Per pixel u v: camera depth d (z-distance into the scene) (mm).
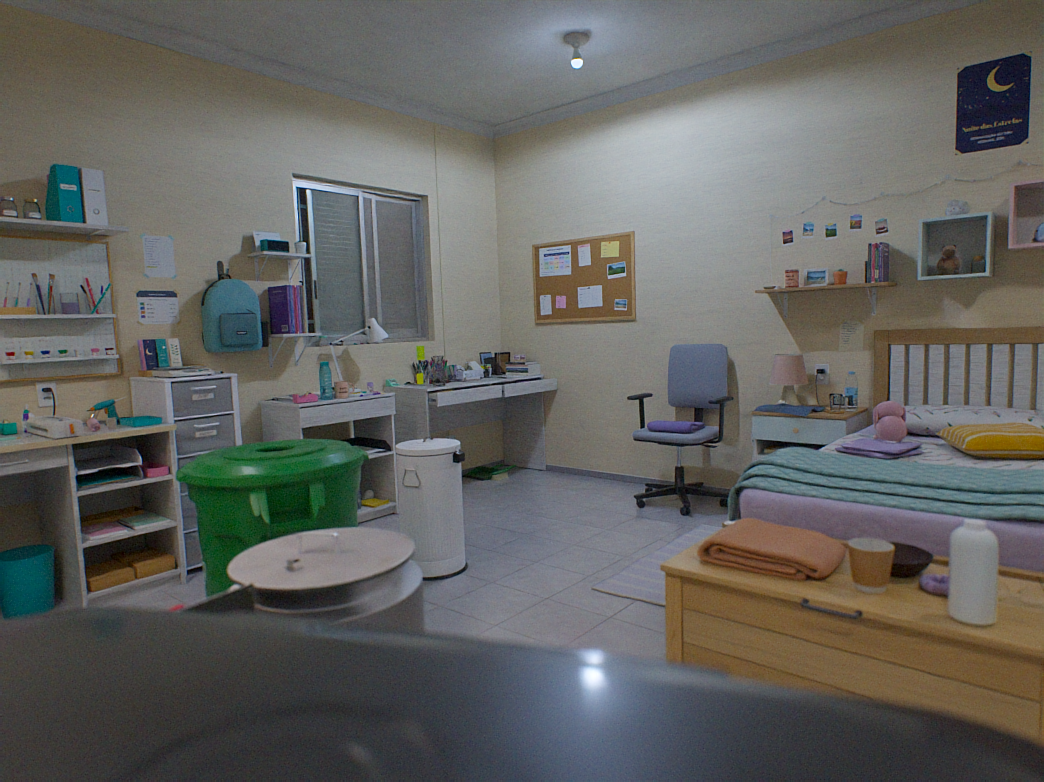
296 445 2363
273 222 3975
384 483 4259
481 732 504
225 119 3737
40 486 3059
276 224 3990
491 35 3644
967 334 3424
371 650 641
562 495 4539
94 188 3081
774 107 3958
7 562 2742
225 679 596
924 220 3373
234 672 608
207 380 3587
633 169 4592
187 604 2903
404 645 649
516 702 543
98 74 3261
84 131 3225
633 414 4781
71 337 3195
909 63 3502
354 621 1352
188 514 3478
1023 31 3194
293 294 3856
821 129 3806
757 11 3469
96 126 3262
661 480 4678
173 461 3078
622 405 4833
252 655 639
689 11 3443
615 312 4779
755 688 553
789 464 2418
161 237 3506
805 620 1669
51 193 3034
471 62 4005
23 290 3046
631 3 3335
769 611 1726
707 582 1831
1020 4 3191
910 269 3590
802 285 3954
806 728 495
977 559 1437
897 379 3653
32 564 2790
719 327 4307
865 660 1587
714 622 1829
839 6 3445
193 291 3640
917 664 1515
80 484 2874
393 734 508
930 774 441
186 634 690
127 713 547
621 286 4727
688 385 4381
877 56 3593
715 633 1830
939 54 3415
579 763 464
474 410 5240
